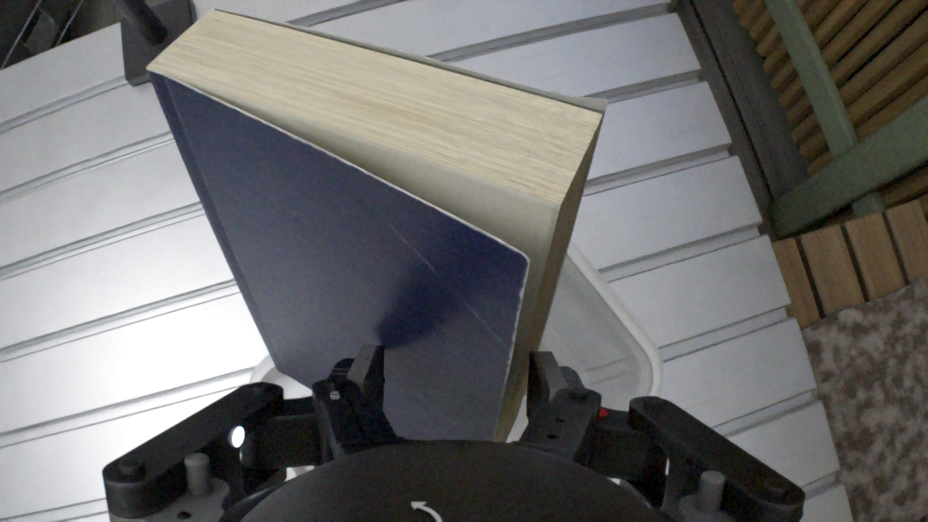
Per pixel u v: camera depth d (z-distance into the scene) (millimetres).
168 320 431
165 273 438
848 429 677
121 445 414
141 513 111
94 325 441
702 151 456
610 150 455
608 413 168
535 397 192
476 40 472
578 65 468
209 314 432
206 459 122
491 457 76
